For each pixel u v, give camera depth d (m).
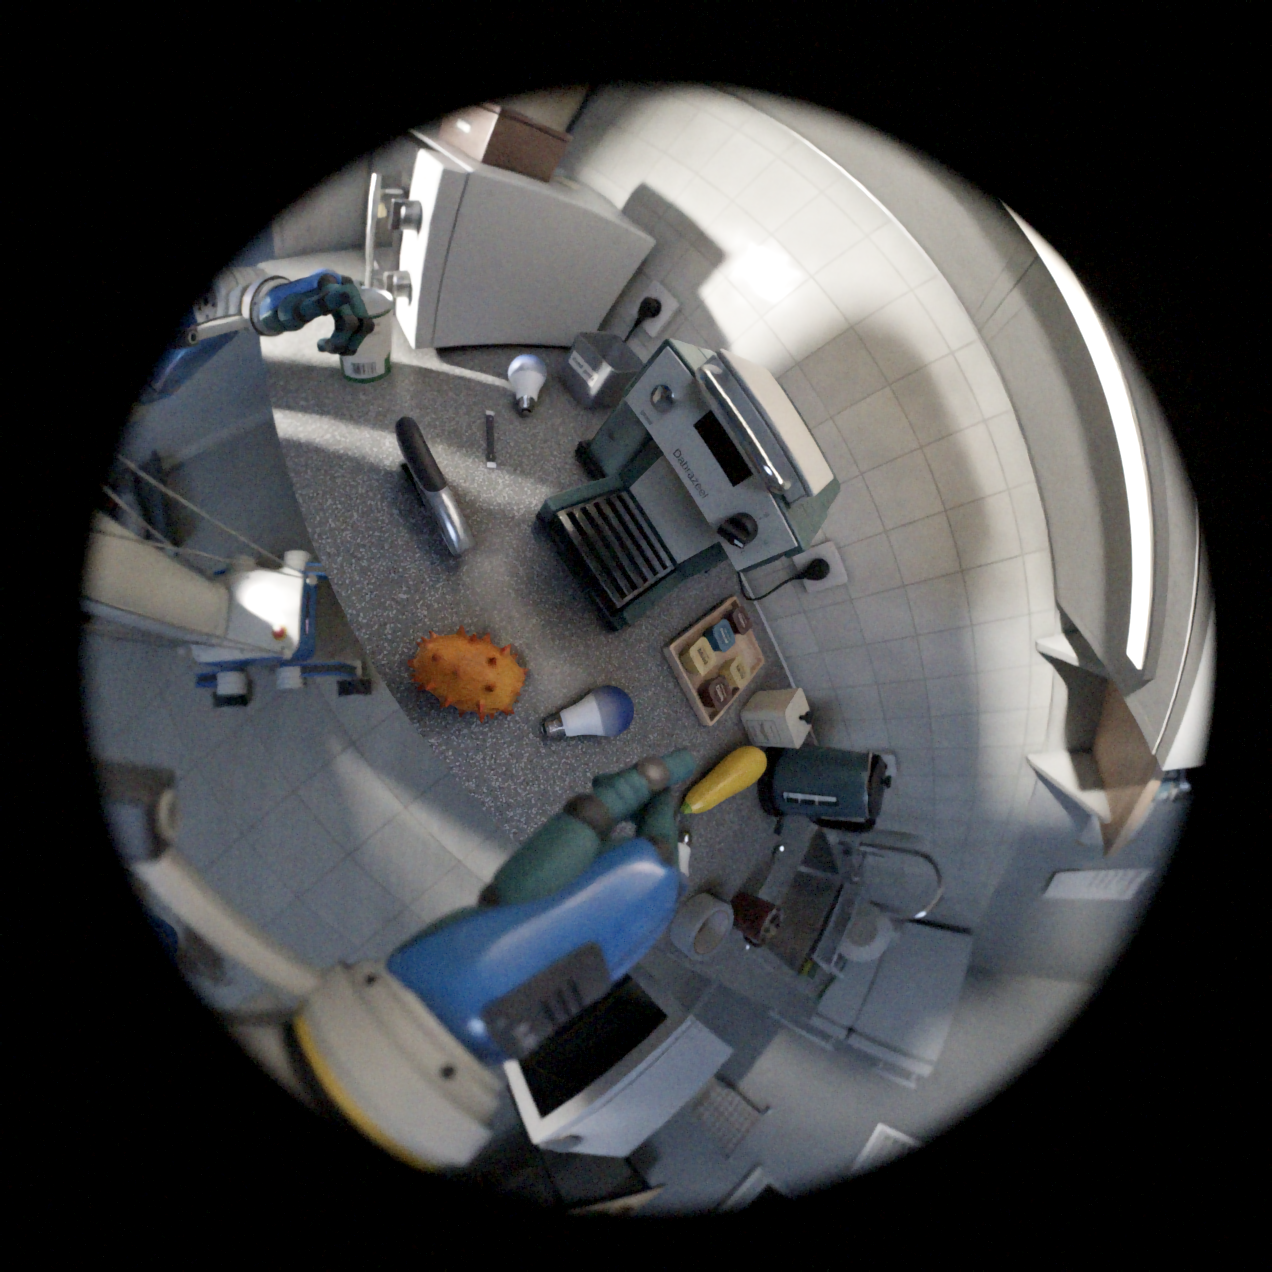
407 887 0.739
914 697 0.467
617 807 0.108
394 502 0.257
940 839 0.546
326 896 0.547
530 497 0.361
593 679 0.378
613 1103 0.248
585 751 0.355
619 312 0.397
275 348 0.131
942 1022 0.345
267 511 0.594
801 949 0.631
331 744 0.704
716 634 0.474
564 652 0.361
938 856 0.571
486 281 0.213
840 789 0.425
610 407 0.476
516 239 0.171
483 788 0.278
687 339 0.376
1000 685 0.328
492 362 0.341
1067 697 0.237
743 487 0.192
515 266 0.211
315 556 0.728
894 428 0.283
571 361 0.373
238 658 0.379
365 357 0.189
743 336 0.326
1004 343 0.107
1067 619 0.211
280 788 0.554
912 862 0.657
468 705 0.239
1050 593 0.219
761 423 0.162
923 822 0.570
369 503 0.239
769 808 0.523
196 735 0.374
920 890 0.682
